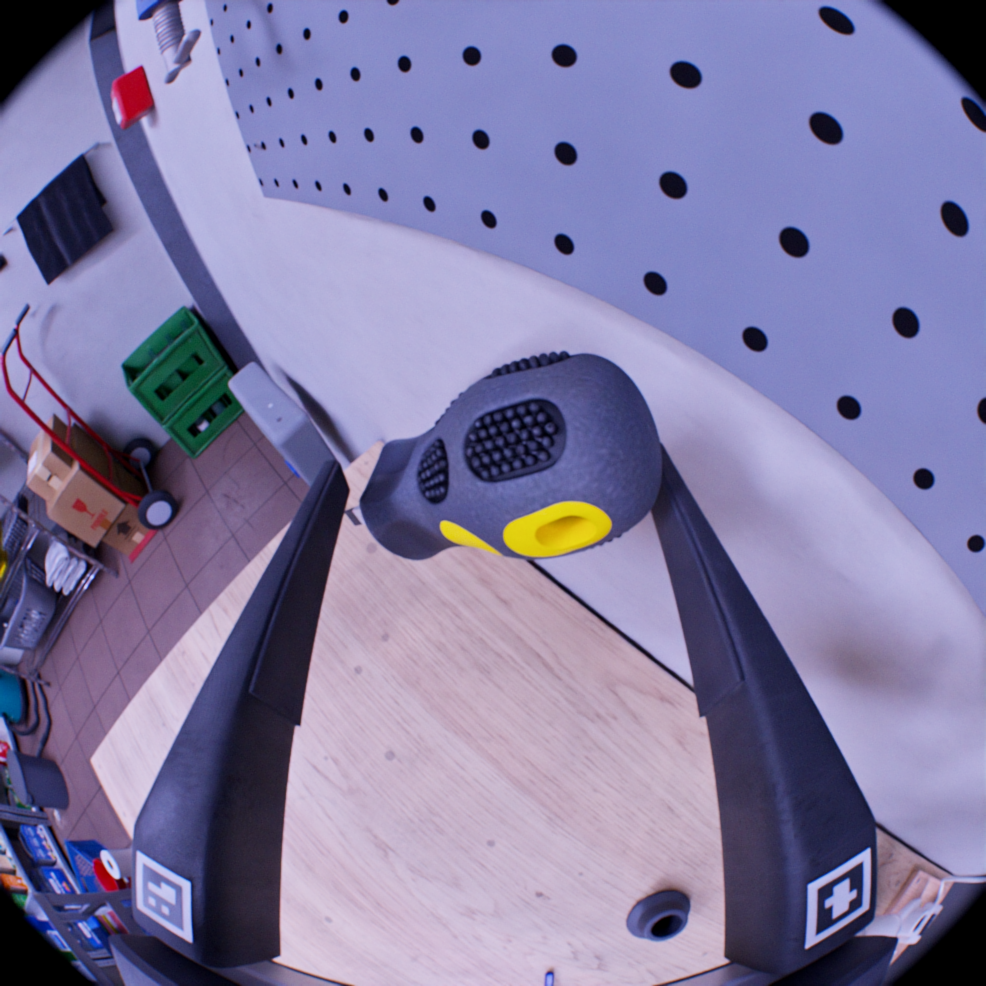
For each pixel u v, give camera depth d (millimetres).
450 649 349
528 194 85
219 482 1562
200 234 449
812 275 53
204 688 56
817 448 98
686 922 182
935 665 88
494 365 200
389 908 231
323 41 63
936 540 57
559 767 295
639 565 241
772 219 51
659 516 95
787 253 53
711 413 124
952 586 72
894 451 59
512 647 347
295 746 310
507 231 100
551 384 75
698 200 59
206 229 404
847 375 60
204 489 1553
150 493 1339
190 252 1107
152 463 1650
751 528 145
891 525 88
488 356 198
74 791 826
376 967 189
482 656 345
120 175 729
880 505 88
